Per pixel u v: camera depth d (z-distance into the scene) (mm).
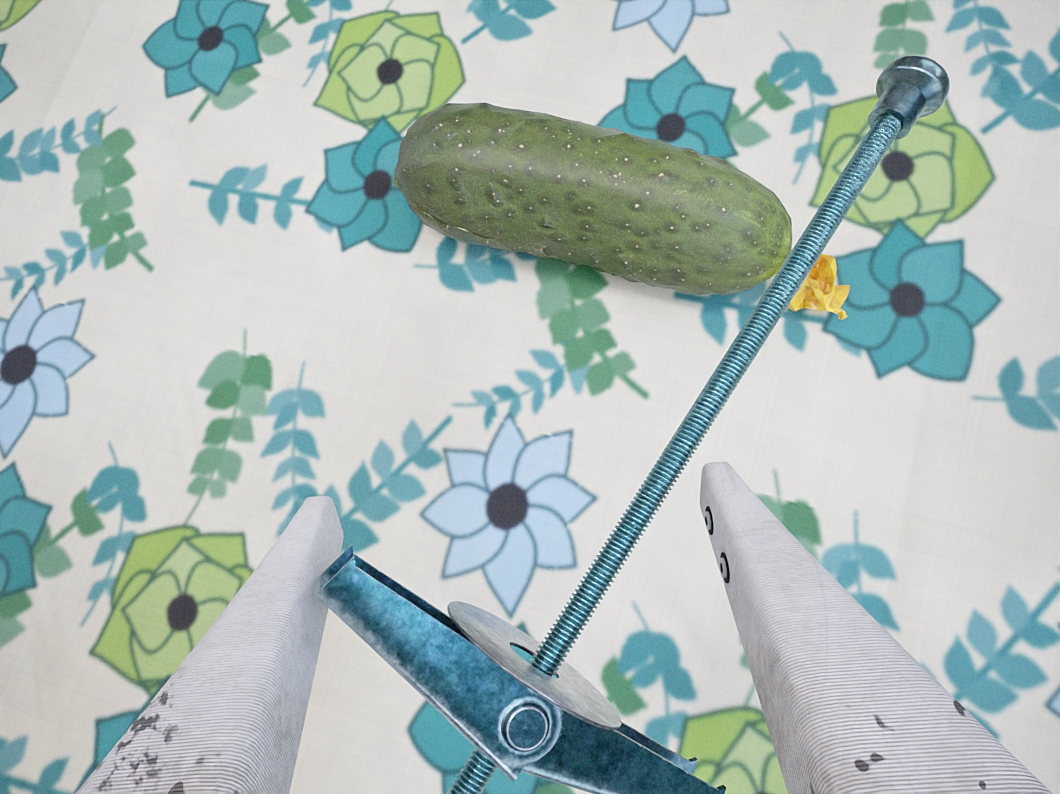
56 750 263
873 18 299
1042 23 290
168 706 80
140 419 291
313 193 308
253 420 285
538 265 288
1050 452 250
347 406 283
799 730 74
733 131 293
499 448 272
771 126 292
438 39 320
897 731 70
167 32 337
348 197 306
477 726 95
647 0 313
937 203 276
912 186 279
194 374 293
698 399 110
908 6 298
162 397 292
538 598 257
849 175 114
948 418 257
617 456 266
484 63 314
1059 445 251
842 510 253
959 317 265
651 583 254
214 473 282
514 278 288
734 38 304
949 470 252
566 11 316
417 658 93
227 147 318
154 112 327
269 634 87
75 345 302
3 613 277
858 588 246
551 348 279
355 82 319
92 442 291
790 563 89
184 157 319
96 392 296
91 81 335
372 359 286
